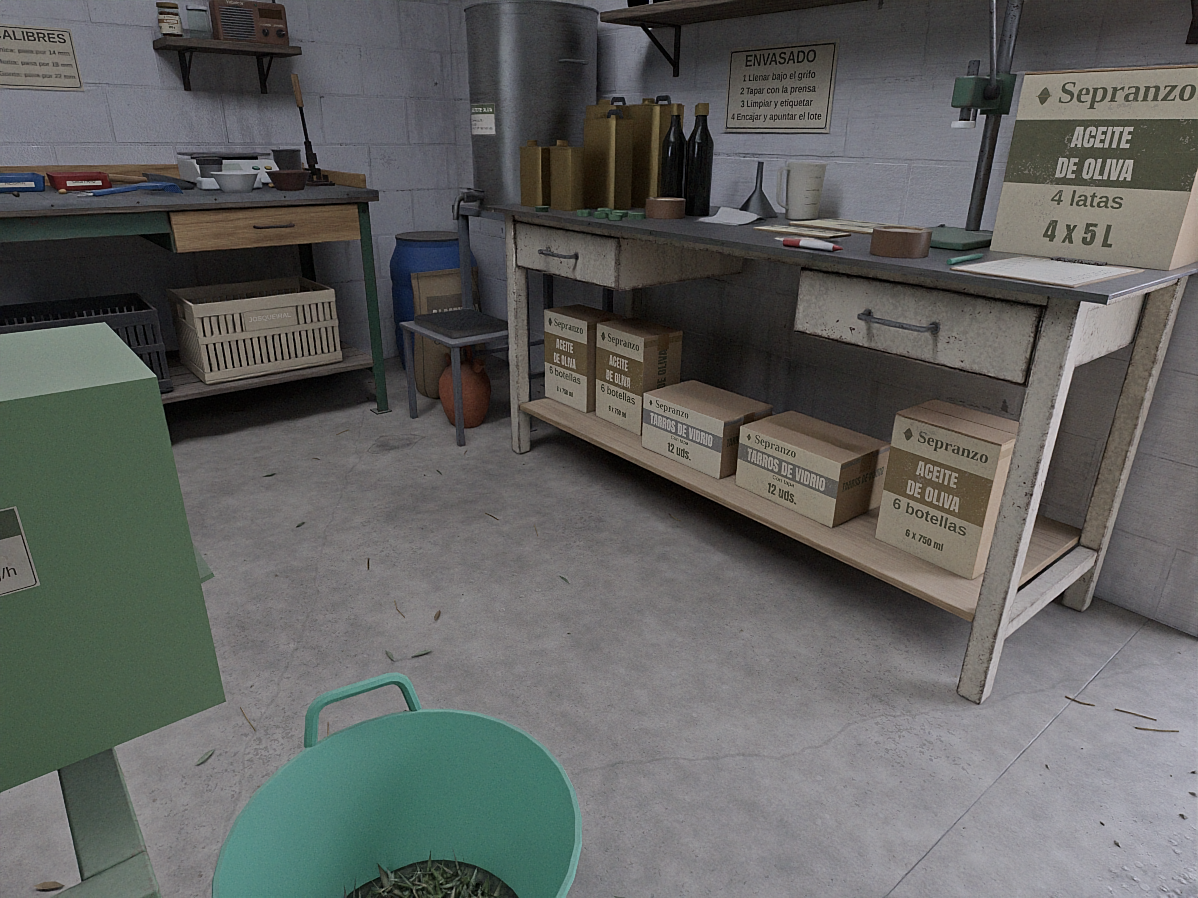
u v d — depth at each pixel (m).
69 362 0.557
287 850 1.019
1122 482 1.726
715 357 2.730
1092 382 1.811
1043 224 1.523
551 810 1.037
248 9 2.893
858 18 2.045
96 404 0.510
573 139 2.660
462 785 1.142
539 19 2.475
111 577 0.548
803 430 1.965
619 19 2.400
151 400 0.530
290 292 3.451
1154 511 1.773
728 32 2.372
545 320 2.620
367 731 1.104
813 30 2.153
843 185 2.191
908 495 1.698
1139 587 1.835
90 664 0.557
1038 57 1.744
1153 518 1.778
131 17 2.799
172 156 3.009
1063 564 1.731
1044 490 1.954
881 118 2.060
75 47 2.725
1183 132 1.324
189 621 0.594
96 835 0.553
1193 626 1.766
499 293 3.740
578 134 2.669
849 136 2.144
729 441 2.063
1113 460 1.719
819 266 1.598
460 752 1.133
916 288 1.446
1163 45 1.568
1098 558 1.795
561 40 2.520
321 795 1.069
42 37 2.657
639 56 2.680
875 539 1.787
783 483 1.921
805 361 2.436
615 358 2.394
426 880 1.122
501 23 2.489
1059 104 1.454
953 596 1.568
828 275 1.586
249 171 2.868
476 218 3.742
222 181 2.542
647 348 2.284
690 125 2.575
